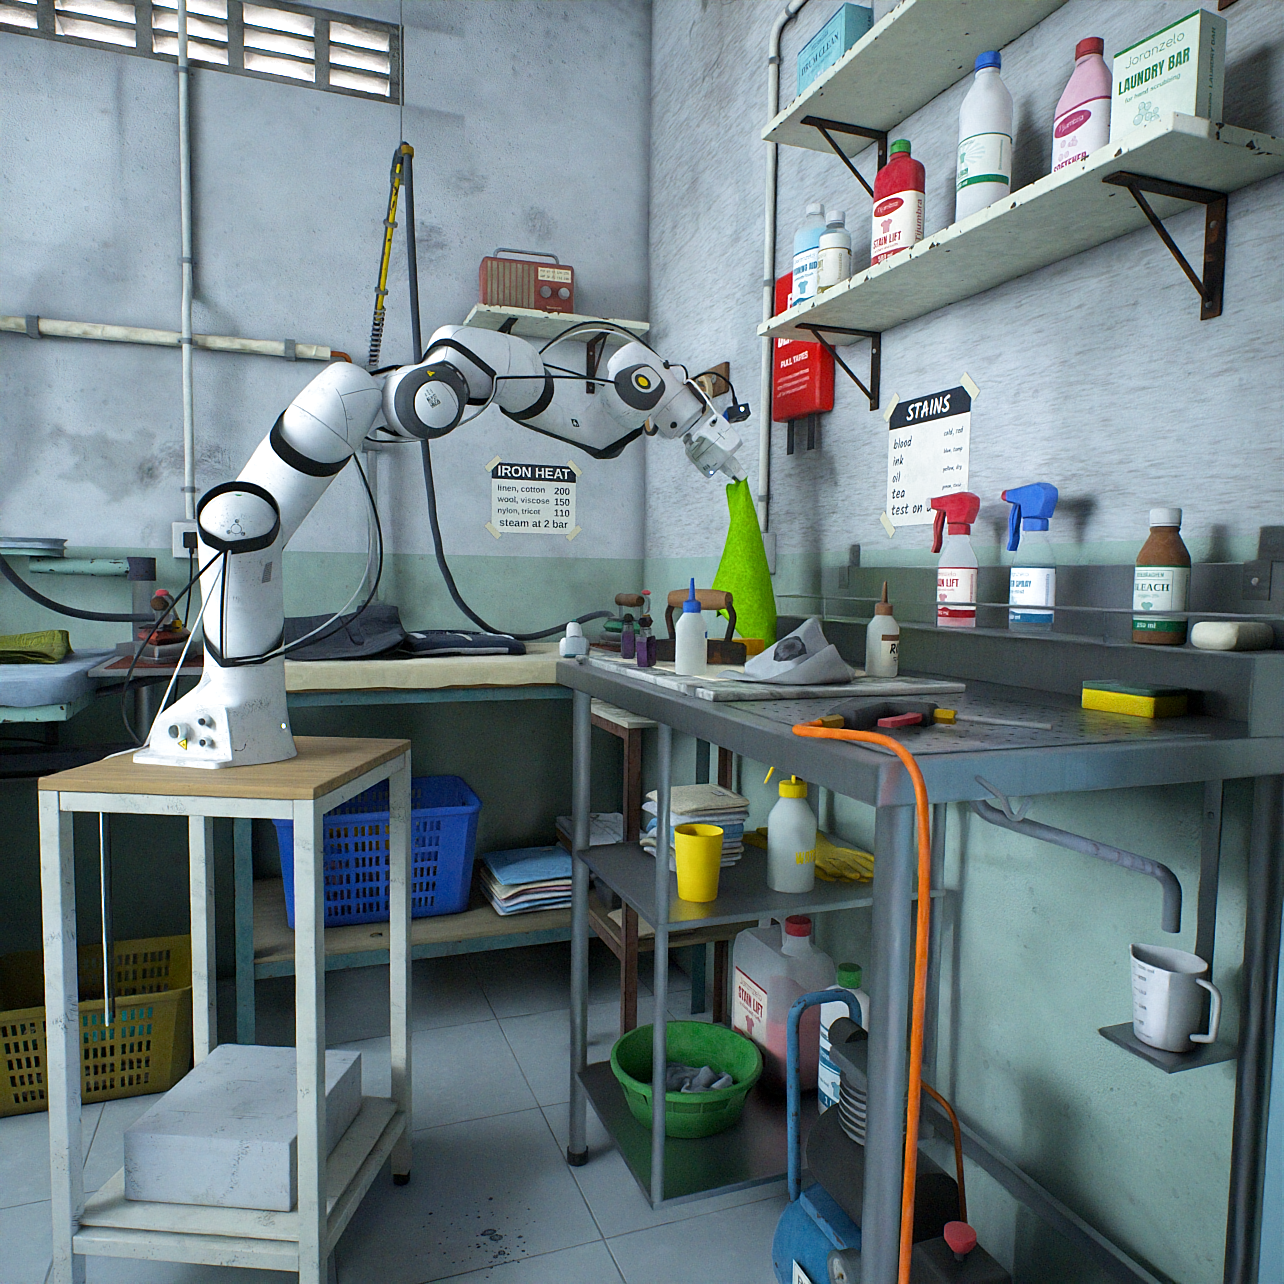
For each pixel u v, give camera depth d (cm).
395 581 254.6
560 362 266.1
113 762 137.1
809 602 192.4
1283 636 99.4
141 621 213.8
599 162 265.9
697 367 242.1
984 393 144.1
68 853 128.1
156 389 231.2
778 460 203.6
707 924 133.3
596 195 266.3
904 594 159.5
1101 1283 125.4
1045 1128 134.3
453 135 251.4
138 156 226.2
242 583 133.8
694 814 152.8
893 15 132.8
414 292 214.5
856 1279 105.8
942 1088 155.3
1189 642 109.7
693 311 244.0
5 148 216.8
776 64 200.2
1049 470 132.1
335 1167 143.9
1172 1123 115.1
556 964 258.0
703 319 238.3
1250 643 96.6
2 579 222.8
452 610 260.5
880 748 81.9
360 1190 142.1
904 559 163.0
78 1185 131.5
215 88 230.9
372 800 242.4
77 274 223.6
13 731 225.8
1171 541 104.3
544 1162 170.6
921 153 157.4
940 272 135.3
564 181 262.8
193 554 233.2
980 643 142.4
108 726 232.9
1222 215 107.0
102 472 228.4
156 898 239.5
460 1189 162.8
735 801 156.1
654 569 271.5
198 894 162.4
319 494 142.5
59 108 219.9
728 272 224.9
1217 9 107.8
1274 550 102.1
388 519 252.8
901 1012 81.3
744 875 152.8
